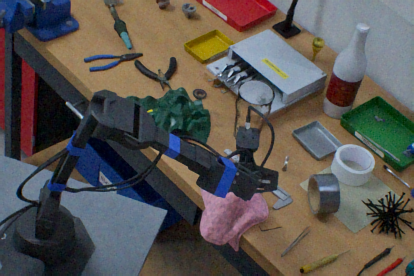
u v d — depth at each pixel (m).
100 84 2.364
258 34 2.494
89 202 2.094
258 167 1.953
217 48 2.544
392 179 2.282
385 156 2.308
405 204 2.175
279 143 2.311
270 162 2.257
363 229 2.145
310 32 2.702
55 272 1.927
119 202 2.108
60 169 1.803
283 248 2.065
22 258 1.884
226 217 2.059
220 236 2.063
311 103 2.443
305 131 2.354
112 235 2.035
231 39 2.588
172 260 2.882
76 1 2.603
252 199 2.117
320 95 2.473
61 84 2.516
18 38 2.606
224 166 1.803
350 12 2.549
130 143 1.694
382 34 2.491
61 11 2.484
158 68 2.447
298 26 2.685
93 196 2.109
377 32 2.502
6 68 2.744
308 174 2.248
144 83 2.394
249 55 2.421
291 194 2.190
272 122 2.364
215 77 2.410
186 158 1.766
